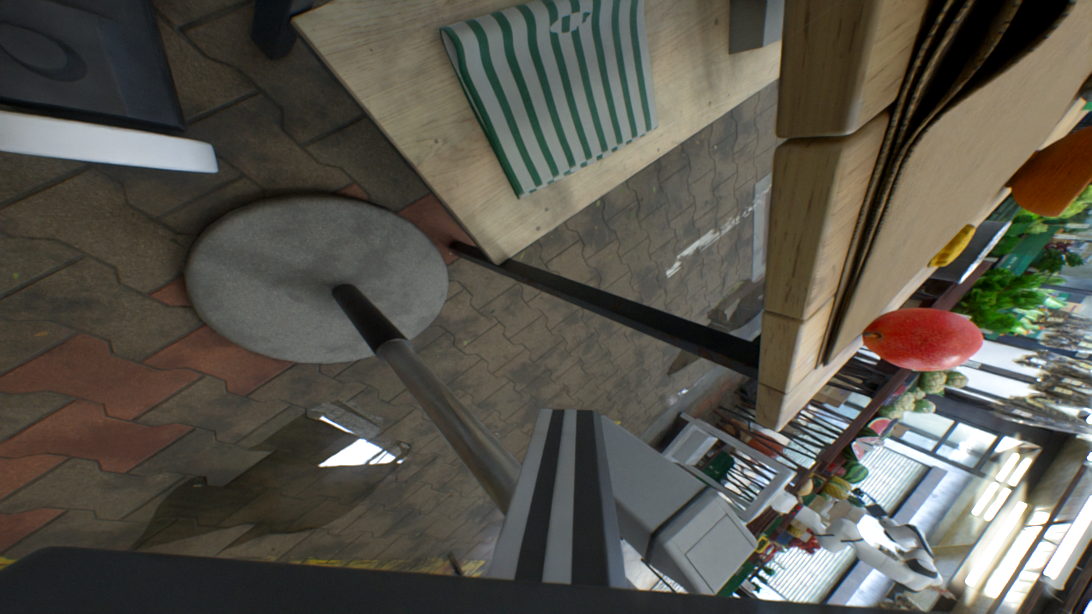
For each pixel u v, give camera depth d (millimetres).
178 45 498
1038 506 3487
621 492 1432
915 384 2951
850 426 2612
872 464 7432
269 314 677
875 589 6177
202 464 811
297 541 1097
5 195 480
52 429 630
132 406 680
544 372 1388
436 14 458
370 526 1258
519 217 686
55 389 606
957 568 3591
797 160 127
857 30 90
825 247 151
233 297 634
